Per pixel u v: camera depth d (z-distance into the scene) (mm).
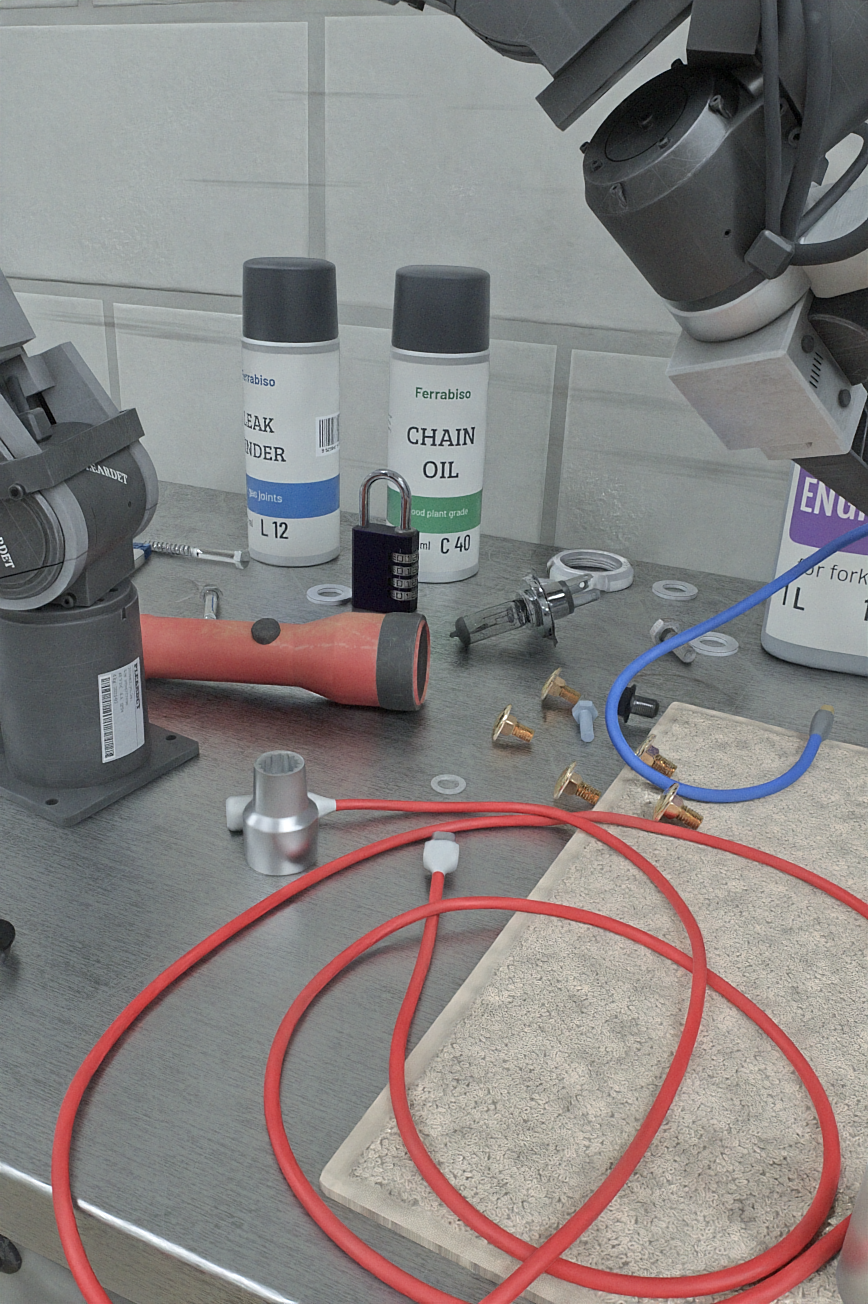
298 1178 291
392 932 387
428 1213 284
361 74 760
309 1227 283
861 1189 257
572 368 777
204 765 498
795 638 616
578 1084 326
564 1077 329
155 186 859
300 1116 316
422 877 426
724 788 488
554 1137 308
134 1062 333
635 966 376
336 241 814
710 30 314
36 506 399
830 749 525
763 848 445
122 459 453
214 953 380
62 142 878
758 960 381
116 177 870
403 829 456
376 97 762
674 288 368
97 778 468
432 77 741
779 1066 336
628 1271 271
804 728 553
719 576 759
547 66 320
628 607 699
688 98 335
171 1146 305
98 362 946
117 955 378
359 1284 269
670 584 734
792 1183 296
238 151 819
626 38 324
